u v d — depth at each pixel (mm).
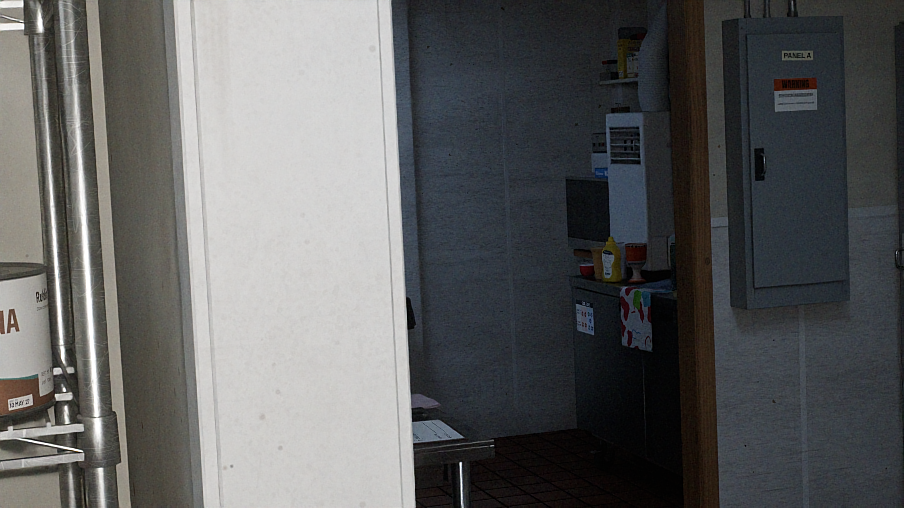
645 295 5898
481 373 7422
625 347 6143
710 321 4733
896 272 4947
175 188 1008
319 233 987
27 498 1596
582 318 6556
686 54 4660
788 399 4853
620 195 6485
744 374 4797
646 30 7427
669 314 5730
